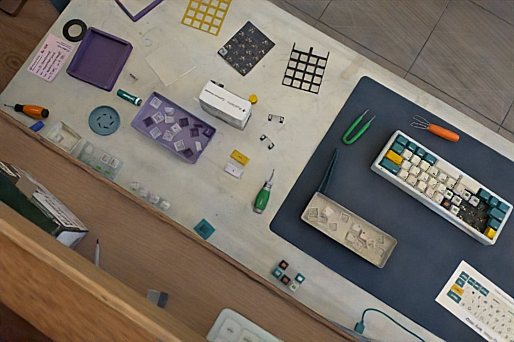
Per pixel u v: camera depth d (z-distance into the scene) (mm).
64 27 893
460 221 800
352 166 845
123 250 423
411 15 1708
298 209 831
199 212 833
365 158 847
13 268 152
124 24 897
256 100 858
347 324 799
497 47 1686
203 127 860
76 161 431
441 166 816
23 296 150
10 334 132
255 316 413
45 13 956
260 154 852
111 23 898
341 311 803
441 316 798
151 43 889
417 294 805
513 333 792
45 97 872
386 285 808
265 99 871
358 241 818
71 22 894
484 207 820
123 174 846
